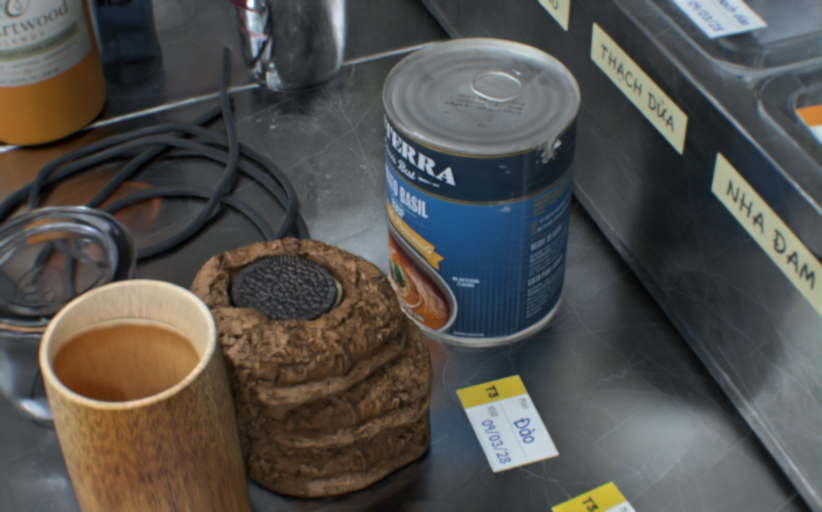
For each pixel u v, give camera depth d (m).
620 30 0.581
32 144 0.734
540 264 0.593
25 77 0.702
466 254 0.576
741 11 0.560
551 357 0.605
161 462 0.444
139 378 0.495
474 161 0.541
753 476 0.549
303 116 0.751
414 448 0.557
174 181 0.708
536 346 0.610
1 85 0.705
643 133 0.587
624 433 0.569
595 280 0.644
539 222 0.574
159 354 0.486
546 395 0.587
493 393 0.588
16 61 0.694
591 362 0.602
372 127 0.742
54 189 0.705
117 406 0.424
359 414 0.523
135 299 0.472
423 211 0.571
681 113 0.547
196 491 0.462
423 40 0.810
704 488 0.545
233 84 0.778
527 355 0.606
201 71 0.789
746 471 0.551
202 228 0.678
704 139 0.536
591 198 0.662
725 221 0.537
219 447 0.463
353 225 0.678
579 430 0.571
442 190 0.556
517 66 0.587
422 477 0.553
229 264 0.539
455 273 0.585
